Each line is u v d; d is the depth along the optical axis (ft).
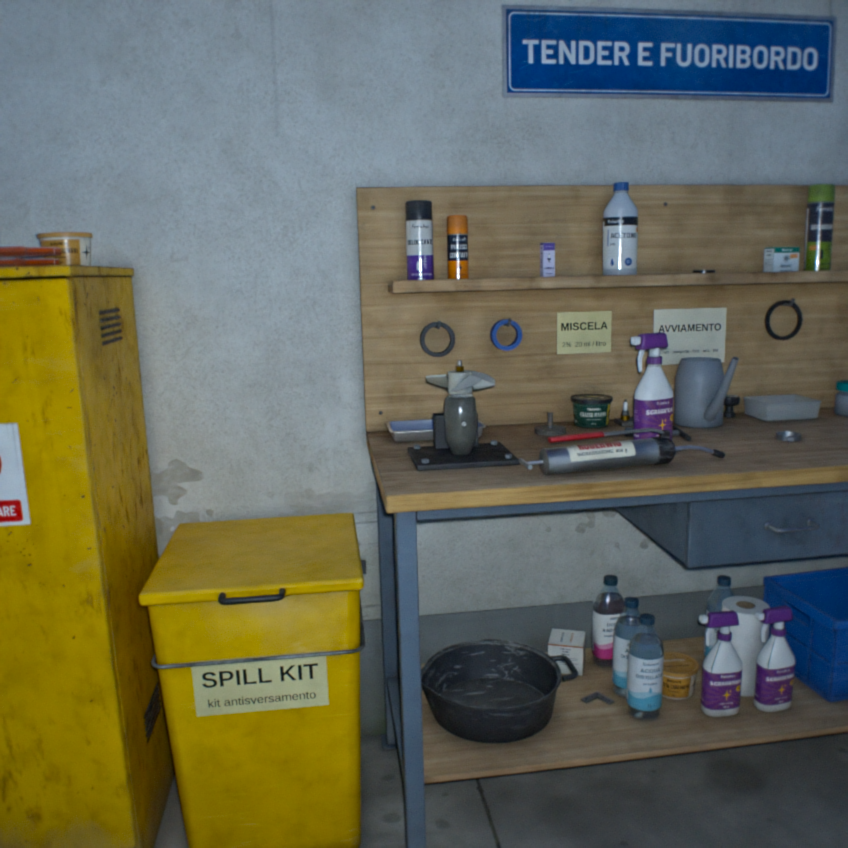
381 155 6.304
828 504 5.342
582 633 6.966
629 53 6.411
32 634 4.990
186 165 6.114
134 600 5.740
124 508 5.607
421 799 5.264
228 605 5.176
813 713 6.062
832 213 6.521
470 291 6.524
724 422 6.646
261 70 6.057
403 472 5.255
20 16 5.747
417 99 6.259
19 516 4.837
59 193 6.023
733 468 5.121
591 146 6.521
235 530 6.282
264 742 5.444
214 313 6.358
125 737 5.288
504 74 6.309
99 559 4.963
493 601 7.184
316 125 6.191
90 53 5.864
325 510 6.798
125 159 6.043
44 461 4.796
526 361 6.705
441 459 5.427
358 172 6.304
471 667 6.738
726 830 5.867
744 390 7.036
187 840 5.615
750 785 6.364
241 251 6.296
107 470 5.222
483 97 6.326
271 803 5.564
